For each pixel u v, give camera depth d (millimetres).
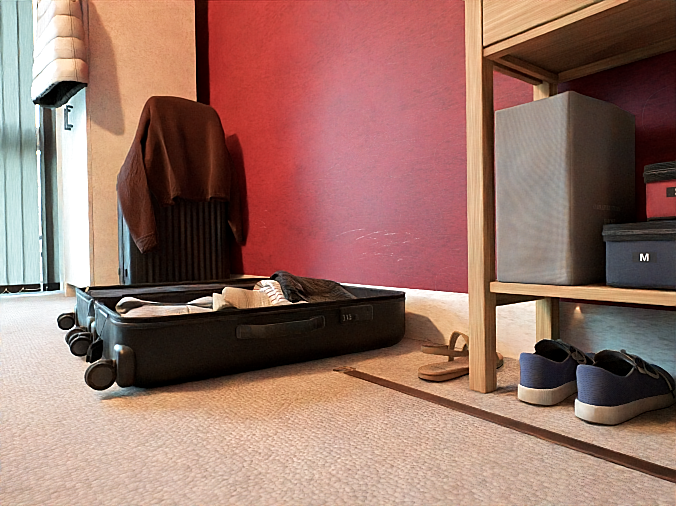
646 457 581
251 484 529
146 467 575
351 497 499
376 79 1471
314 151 1748
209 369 930
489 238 841
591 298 695
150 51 2284
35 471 569
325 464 575
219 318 935
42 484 537
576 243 725
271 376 972
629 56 858
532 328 1053
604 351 749
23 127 2821
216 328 934
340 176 1627
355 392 857
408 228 1375
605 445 617
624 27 758
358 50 1537
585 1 685
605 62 891
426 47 1306
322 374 981
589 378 693
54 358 1165
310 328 1015
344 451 611
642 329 878
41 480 546
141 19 2258
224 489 519
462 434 660
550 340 827
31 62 2850
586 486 514
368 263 1520
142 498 503
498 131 813
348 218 1597
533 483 522
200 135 2100
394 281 1426
